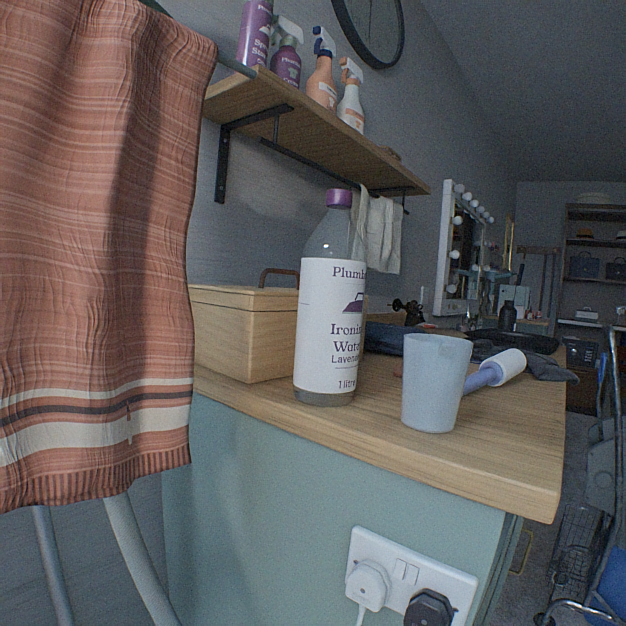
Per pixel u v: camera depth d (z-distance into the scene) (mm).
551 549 1321
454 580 312
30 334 243
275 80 530
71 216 253
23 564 470
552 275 3582
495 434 383
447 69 1689
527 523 1520
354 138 726
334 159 863
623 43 1309
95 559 575
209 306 567
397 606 350
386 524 367
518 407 483
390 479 363
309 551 435
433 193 1663
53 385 260
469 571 312
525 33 1446
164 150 314
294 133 717
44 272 245
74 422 272
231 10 654
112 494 307
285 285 913
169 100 309
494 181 2772
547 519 262
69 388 267
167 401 351
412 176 978
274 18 630
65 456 268
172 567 664
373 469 375
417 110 1428
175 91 311
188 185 339
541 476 287
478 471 300
